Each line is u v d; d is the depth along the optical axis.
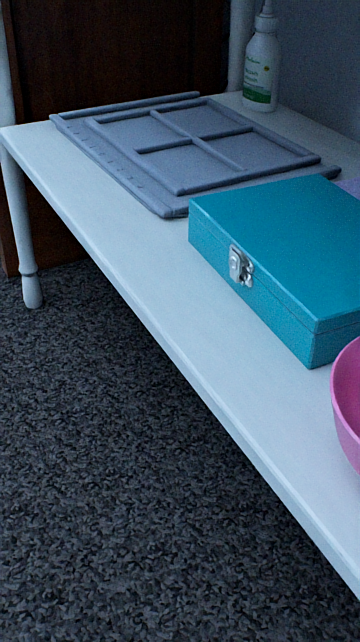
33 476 0.734
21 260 0.952
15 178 0.868
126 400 0.838
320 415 0.404
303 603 0.614
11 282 1.063
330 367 0.442
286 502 0.364
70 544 0.663
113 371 0.884
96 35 0.924
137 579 0.632
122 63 0.966
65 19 0.891
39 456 0.758
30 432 0.789
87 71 0.947
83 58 0.933
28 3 0.857
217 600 0.615
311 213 0.533
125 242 0.579
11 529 0.676
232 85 0.959
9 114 0.816
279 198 0.556
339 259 0.473
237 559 0.651
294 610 0.608
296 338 0.441
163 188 0.664
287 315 0.445
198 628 0.593
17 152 0.750
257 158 0.733
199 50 1.010
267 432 0.391
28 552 0.654
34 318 0.982
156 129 0.805
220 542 0.667
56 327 0.964
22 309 1.001
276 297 0.454
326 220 0.523
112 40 0.939
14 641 0.581
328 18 0.888
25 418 0.809
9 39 0.866
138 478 0.734
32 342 0.934
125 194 0.660
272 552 0.658
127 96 0.999
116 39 0.941
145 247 0.572
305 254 0.478
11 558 0.649
